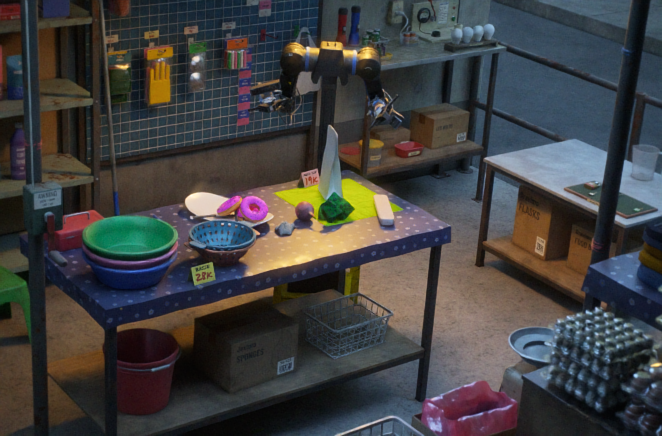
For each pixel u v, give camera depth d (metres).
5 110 5.353
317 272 4.496
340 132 6.935
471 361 5.434
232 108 6.403
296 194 5.006
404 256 6.378
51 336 5.414
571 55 10.065
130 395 4.400
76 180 5.662
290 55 5.218
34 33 3.651
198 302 4.232
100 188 6.173
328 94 5.301
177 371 4.735
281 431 4.847
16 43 5.633
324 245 4.579
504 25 10.819
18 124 5.531
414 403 5.092
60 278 4.277
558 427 2.811
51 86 5.687
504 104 8.788
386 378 5.260
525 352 3.157
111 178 6.189
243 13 6.240
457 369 5.364
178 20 6.041
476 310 5.878
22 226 5.975
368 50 5.262
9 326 5.472
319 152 5.400
